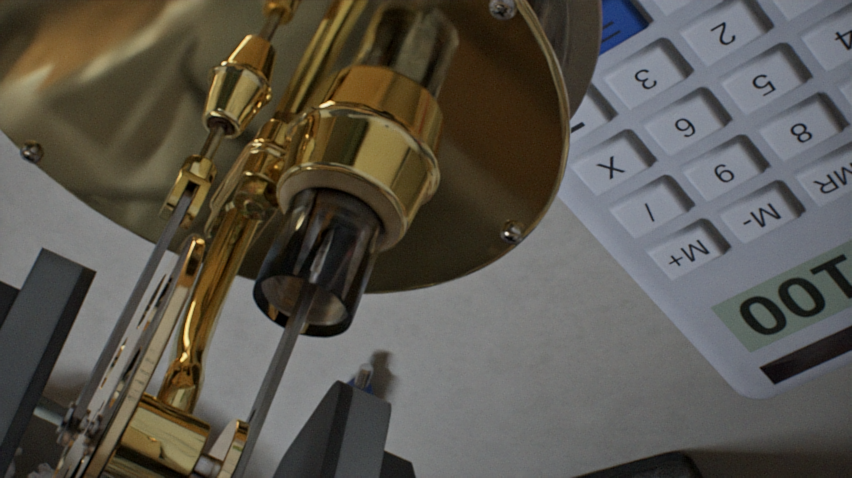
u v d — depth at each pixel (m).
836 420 0.468
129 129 0.230
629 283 0.437
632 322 0.447
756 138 0.381
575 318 0.447
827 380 0.457
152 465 0.182
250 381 0.474
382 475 0.180
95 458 0.161
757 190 0.390
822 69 0.366
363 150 0.209
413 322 0.452
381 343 0.459
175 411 0.185
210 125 0.212
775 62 0.364
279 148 0.224
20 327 0.165
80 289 0.172
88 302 0.455
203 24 0.208
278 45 0.207
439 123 0.210
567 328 0.450
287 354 0.198
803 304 0.412
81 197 0.247
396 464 0.182
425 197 0.223
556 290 0.440
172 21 0.209
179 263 0.181
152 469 0.182
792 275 0.406
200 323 0.209
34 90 0.229
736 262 0.406
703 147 0.384
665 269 0.406
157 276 0.447
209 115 0.210
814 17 0.358
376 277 0.242
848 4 0.355
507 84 0.201
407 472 0.182
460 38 0.197
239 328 0.459
